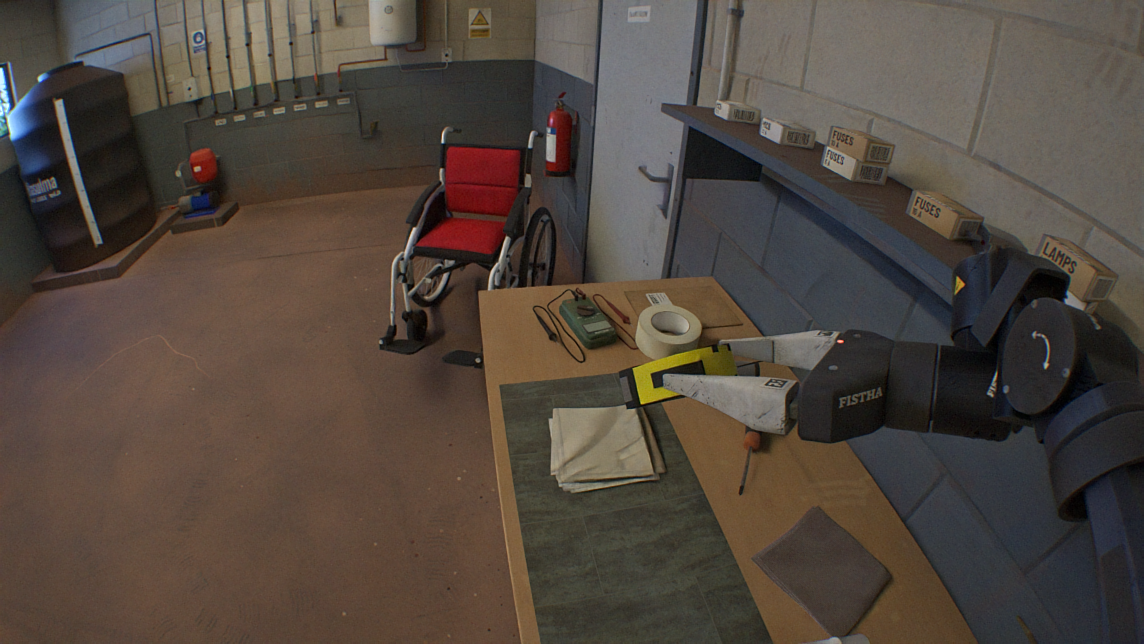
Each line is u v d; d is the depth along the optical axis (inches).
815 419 9.54
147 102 122.19
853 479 25.80
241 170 149.80
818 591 19.51
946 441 20.29
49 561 37.92
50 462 52.37
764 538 22.76
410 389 80.48
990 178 16.35
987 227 13.91
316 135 150.81
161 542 47.90
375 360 86.39
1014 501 15.28
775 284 37.23
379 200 158.25
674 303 42.17
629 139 68.86
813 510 23.35
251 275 112.17
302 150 152.56
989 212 16.78
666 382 13.39
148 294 102.55
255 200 158.11
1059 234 12.94
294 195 161.47
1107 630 2.36
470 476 66.01
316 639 42.73
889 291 24.65
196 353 83.72
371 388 79.95
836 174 21.29
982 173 16.78
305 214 148.17
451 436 72.20
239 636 40.45
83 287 104.83
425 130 159.93
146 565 44.19
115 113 100.69
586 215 97.80
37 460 51.60
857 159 20.02
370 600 48.33
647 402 14.32
